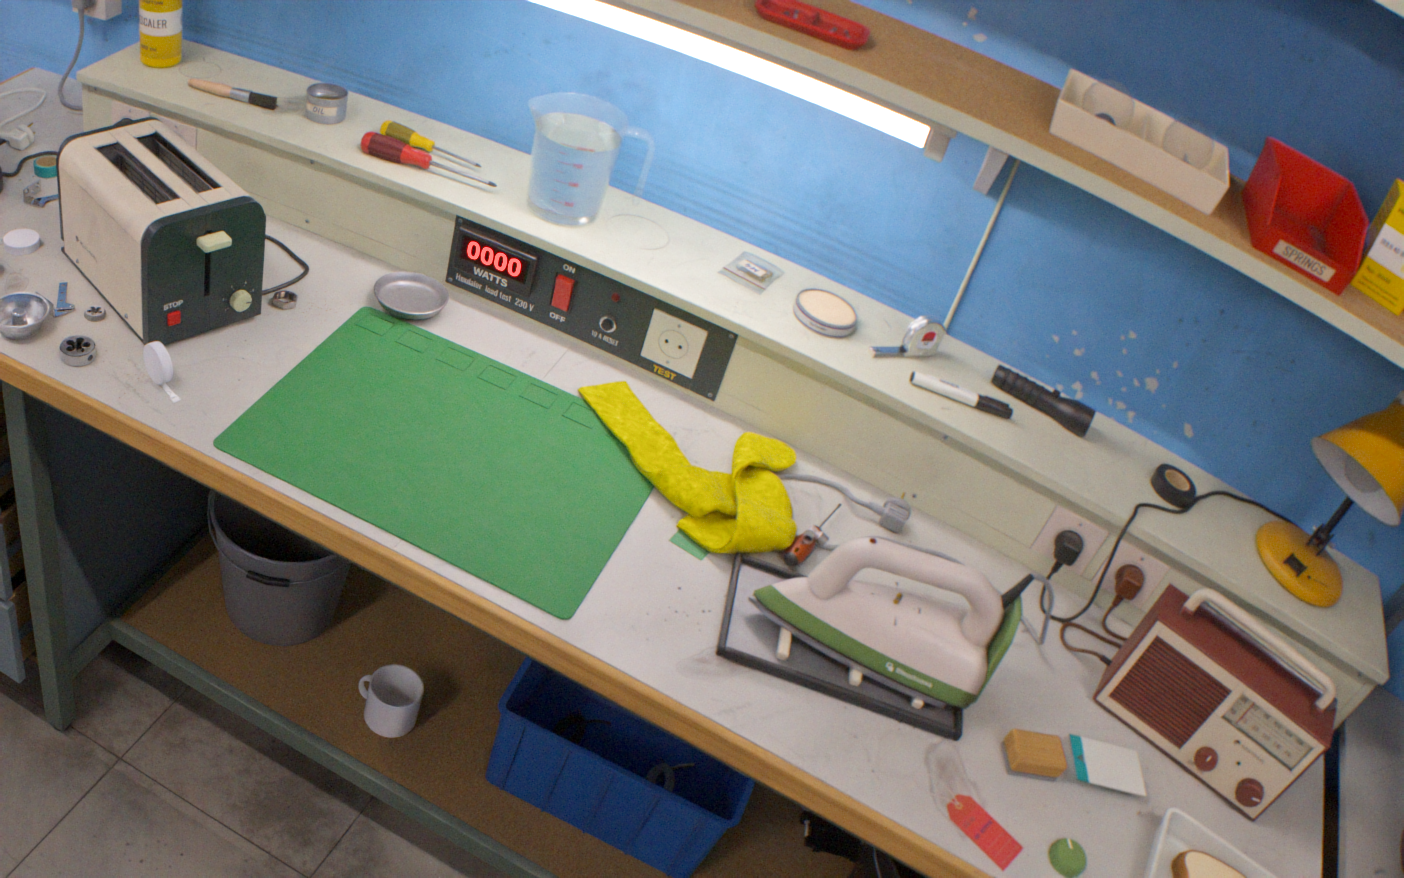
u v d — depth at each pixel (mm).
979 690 1133
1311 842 1061
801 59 1111
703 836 1712
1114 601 1251
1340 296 890
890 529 1360
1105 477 1244
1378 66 864
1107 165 1003
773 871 1830
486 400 1486
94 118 1845
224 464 1400
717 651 1220
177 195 1443
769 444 1435
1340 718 1126
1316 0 875
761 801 1919
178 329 1525
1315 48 905
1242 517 1213
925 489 1371
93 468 1926
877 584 1187
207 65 1810
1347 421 1100
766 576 1295
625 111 1521
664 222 1544
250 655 2100
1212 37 982
